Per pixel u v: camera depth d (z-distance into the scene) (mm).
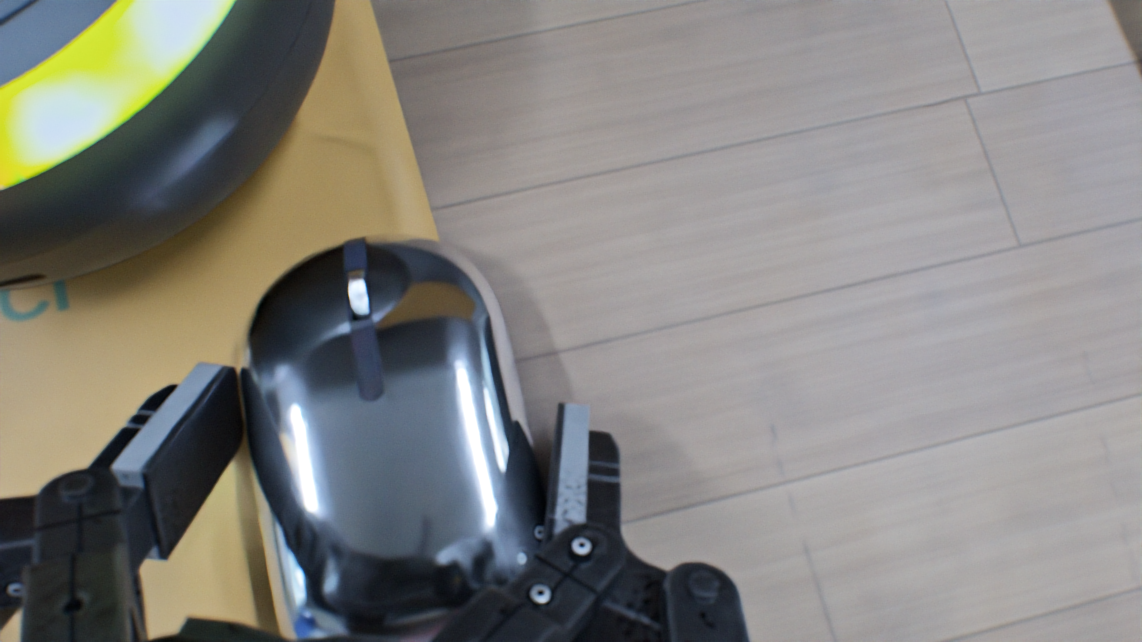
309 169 197
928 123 204
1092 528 183
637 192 198
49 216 134
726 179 199
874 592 179
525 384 187
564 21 208
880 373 190
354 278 172
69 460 179
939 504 184
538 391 187
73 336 185
